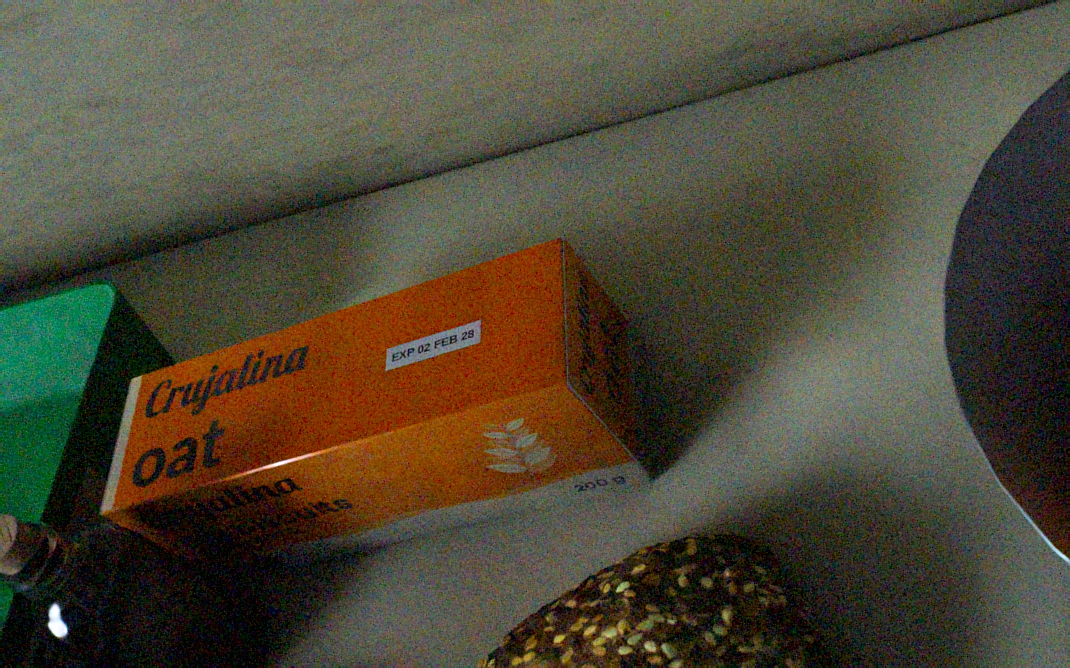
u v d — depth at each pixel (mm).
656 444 361
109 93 463
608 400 335
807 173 391
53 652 390
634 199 421
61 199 525
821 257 370
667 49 419
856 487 323
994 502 303
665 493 350
